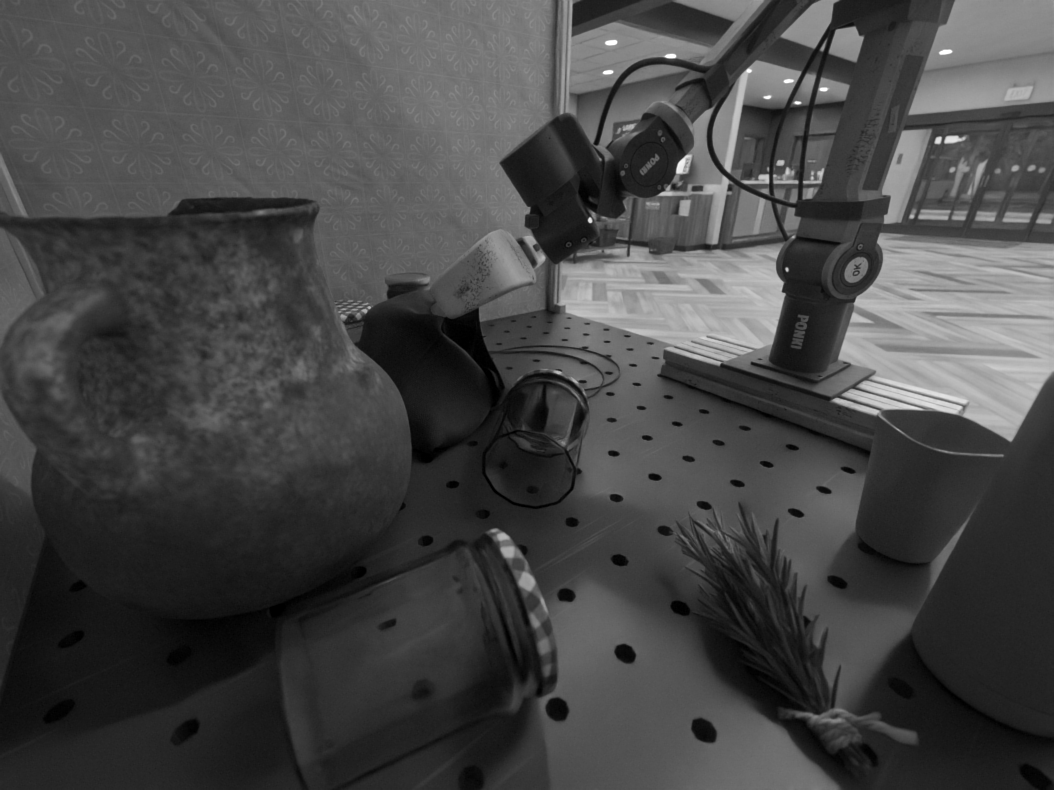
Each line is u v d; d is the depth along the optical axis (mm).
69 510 212
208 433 218
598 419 534
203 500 212
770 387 532
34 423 174
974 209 8943
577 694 246
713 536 280
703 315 3920
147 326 204
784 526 366
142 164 540
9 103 466
